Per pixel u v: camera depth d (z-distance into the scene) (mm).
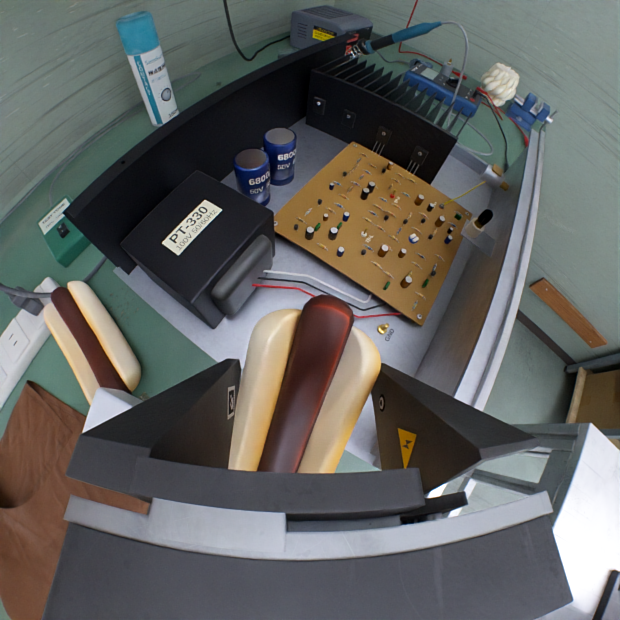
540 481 262
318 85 284
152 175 208
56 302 208
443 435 68
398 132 288
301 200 287
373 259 273
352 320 116
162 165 211
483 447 52
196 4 316
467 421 67
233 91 204
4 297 244
